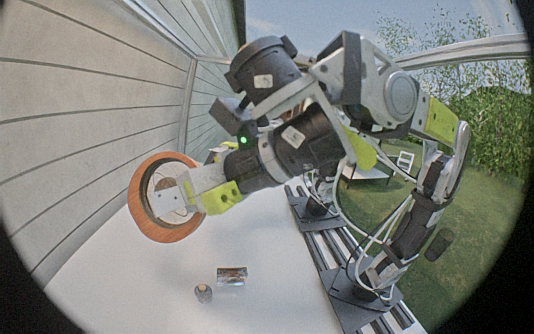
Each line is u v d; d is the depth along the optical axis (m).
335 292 0.141
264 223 0.461
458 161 0.062
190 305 0.104
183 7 0.565
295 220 0.493
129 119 0.408
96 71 0.227
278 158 0.126
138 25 0.337
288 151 0.111
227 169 0.138
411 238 0.097
